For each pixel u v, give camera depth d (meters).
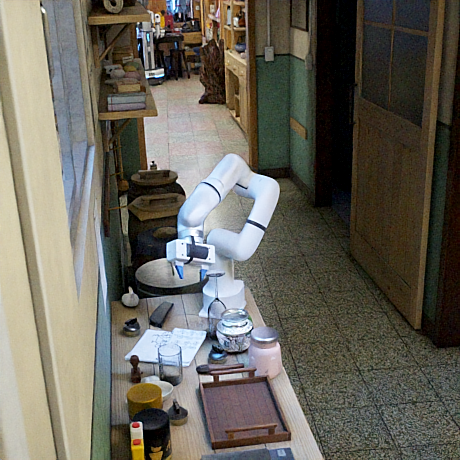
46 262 0.817
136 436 1.400
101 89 3.314
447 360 3.498
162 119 9.462
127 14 2.680
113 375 1.967
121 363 2.026
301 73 5.867
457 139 3.203
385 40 3.865
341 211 5.656
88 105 2.238
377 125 4.063
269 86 6.289
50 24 1.560
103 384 1.621
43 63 0.977
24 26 0.811
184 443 1.672
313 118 5.620
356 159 4.493
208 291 2.273
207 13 12.249
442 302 3.511
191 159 7.408
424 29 3.362
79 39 2.162
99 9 3.147
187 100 10.748
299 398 3.247
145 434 1.542
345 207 5.744
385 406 3.160
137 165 6.393
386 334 3.767
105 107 2.866
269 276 4.535
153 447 1.555
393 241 4.004
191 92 11.428
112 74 3.599
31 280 0.674
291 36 6.096
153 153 7.723
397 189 3.873
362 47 4.230
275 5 6.042
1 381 0.494
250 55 6.157
